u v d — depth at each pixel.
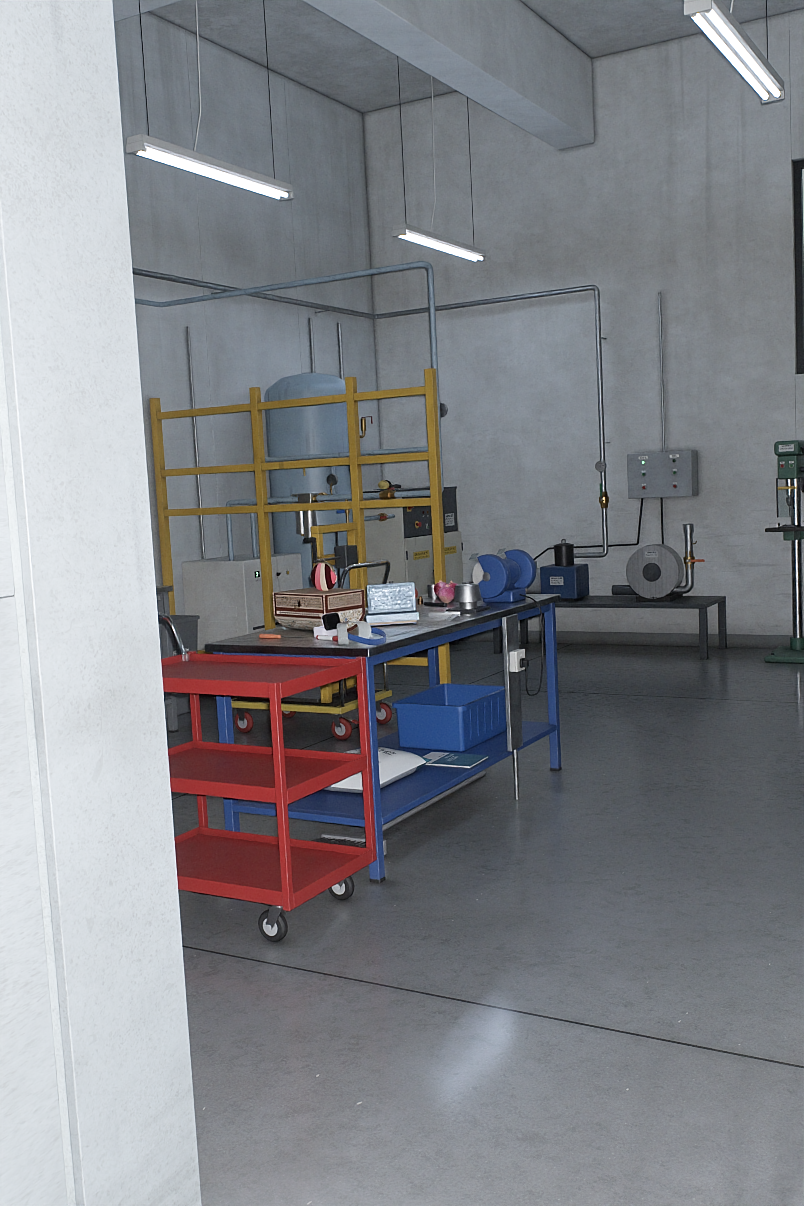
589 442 9.234
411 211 9.768
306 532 7.309
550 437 9.391
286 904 3.427
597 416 9.177
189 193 7.956
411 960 3.348
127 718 1.592
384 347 10.044
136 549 1.605
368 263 9.984
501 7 7.463
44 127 1.457
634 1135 2.406
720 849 4.181
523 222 9.293
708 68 8.462
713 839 4.298
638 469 8.888
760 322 8.488
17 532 1.464
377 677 8.322
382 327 10.031
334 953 3.427
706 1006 2.966
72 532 1.502
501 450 9.615
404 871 4.121
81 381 1.514
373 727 3.966
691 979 3.128
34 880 1.419
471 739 4.988
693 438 8.825
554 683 5.363
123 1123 1.590
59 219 1.479
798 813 4.563
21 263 1.426
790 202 8.292
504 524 9.679
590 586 9.369
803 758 5.410
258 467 7.225
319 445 8.240
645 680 7.646
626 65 8.750
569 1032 2.865
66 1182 1.560
